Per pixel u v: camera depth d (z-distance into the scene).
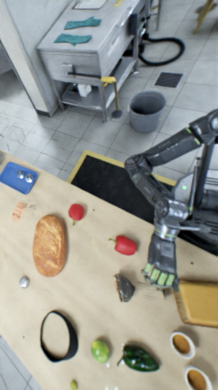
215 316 0.677
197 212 1.373
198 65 2.172
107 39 1.655
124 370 0.757
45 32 2.079
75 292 0.934
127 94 2.361
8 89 3.356
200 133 0.759
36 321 0.941
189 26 2.472
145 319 0.799
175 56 2.301
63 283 0.971
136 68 2.434
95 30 1.728
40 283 1.011
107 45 1.686
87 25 1.799
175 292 0.802
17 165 1.391
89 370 0.794
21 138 2.706
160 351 0.743
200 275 0.796
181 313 0.768
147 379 0.724
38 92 2.351
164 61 2.329
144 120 1.893
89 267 0.959
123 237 0.907
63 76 2.078
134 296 0.845
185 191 1.458
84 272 0.958
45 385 0.824
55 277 0.997
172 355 0.727
